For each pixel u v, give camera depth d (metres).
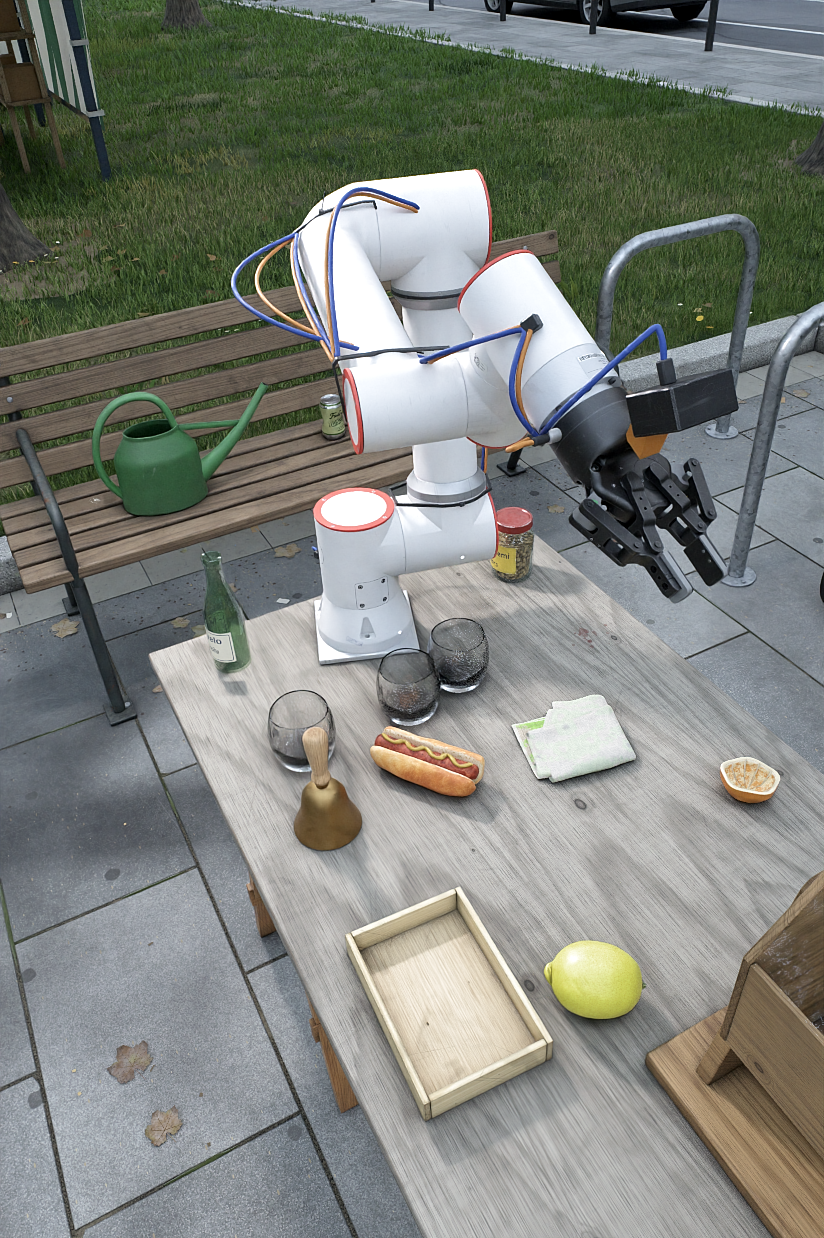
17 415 2.418
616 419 0.739
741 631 2.615
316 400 2.720
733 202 5.498
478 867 1.117
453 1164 0.860
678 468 0.783
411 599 1.540
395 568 1.363
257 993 1.827
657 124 7.191
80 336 2.402
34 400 2.399
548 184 6.003
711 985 0.985
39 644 2.720
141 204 6.098
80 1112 1.663
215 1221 1.516
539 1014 0.969
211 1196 1.546
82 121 8.554
